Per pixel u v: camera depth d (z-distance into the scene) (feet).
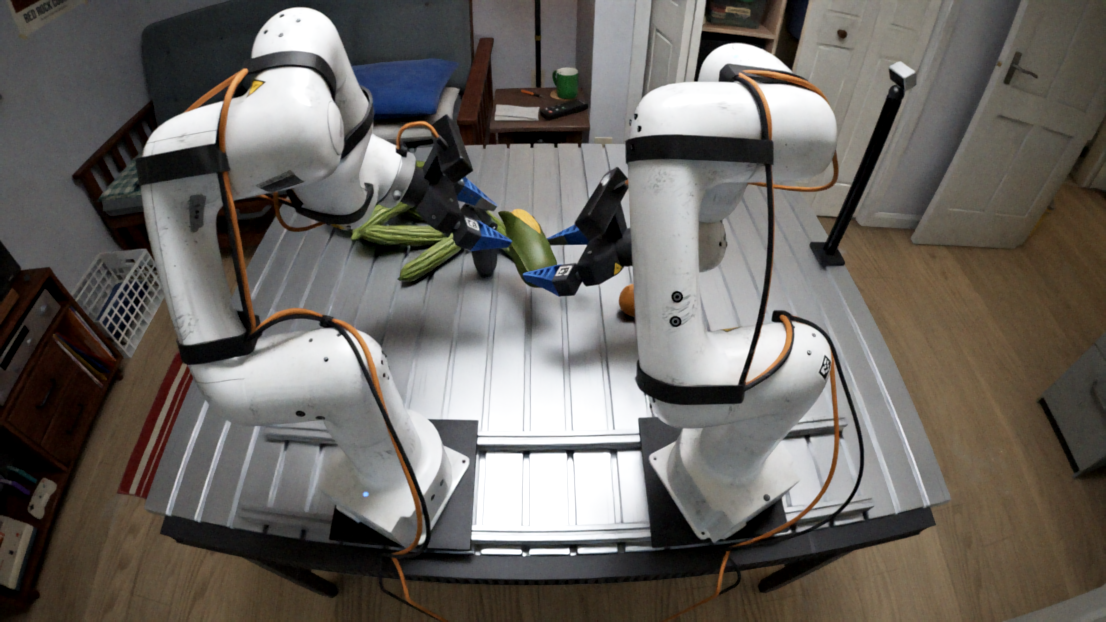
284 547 1.764
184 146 0.945
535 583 1.831
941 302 5.880
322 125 1.032
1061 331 5.415
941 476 1.880
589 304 2.676
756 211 3.255
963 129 5.567
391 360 2.428
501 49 7.329
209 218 1.109
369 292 2.748
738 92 1.055
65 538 3.543
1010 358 5.137
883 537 1.733
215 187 1.016
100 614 3.099
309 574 3.197
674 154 1.034
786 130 1.052
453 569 1.751
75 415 4.060
